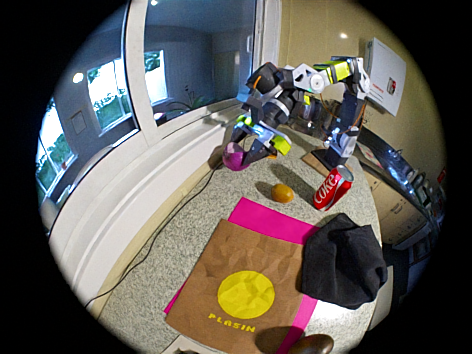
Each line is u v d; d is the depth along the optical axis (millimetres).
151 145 199
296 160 401
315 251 176
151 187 159
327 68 133
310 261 162
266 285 142
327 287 107
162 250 171
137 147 169
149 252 158
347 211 246
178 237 199
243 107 189
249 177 332
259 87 189
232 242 203
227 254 185
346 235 160
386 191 424
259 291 134
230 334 63
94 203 88
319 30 311
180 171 216
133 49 55
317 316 72
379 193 476
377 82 267
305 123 679
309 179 335
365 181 338
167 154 202
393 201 393
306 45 497
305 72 144
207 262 169
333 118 623
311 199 282
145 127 170
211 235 212
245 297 125
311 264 156
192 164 243
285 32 391
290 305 106
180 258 168
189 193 282
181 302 101
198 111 319
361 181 337
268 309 105
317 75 144
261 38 341
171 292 113
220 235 211
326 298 90
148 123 172
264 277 153
